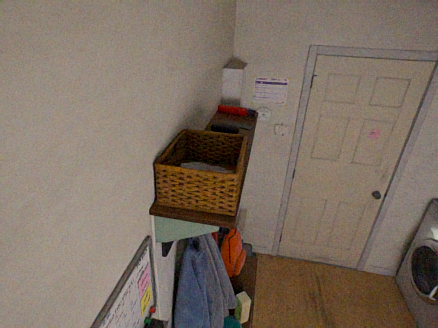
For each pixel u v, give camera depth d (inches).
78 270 21.60
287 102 92.40
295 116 93.86
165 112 36.10
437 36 76.41
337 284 109.08
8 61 13.56
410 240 105.07
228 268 84.81
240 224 102.39
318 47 82.89
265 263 117.49
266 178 106.30
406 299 102.14
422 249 95.21
